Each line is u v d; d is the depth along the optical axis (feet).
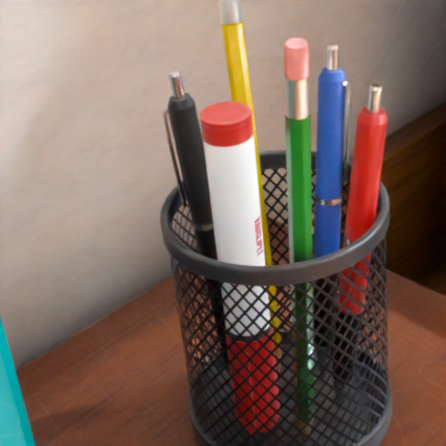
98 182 1.551
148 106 1.571
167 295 1.594
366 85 1.946
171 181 1.661
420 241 2.157
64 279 1.568
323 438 1.279
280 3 1.702
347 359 1.250
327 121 1.184
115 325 1.541
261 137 1.781
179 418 1.352
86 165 1.523
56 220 1.517
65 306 1.588
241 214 1.116
